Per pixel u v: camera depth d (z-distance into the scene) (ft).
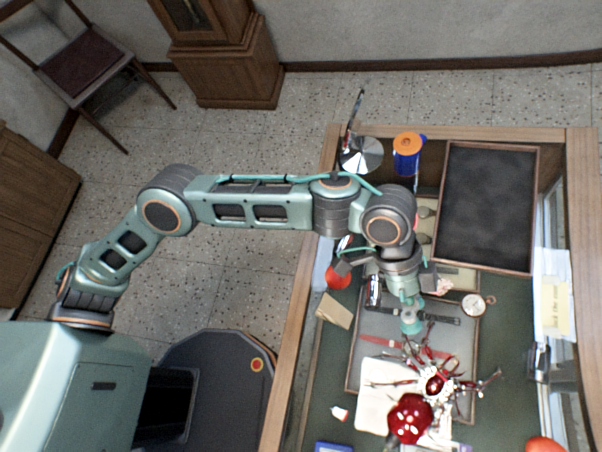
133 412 2.872
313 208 1.791
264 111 7.661
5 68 7.359
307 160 6.992
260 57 6.815
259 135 7.454
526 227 2.735
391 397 2.350
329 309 2.473
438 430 2.288
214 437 4.712
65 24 8.083
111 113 8.554
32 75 7.769
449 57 6.855
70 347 2.381
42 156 6.864
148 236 2.121
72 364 2.365
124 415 2.782
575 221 2.704
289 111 7.524
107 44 7.063
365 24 6.571
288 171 6.988
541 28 6.104
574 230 2.682
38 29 7.856
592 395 2.326
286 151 7.171
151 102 8.428
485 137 3.093
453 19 6.191
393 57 7.083
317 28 6.833
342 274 1.927
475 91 6.792
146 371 3.010
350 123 2.582
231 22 6.103
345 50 7.149
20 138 6.504
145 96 8.539
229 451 4.617
